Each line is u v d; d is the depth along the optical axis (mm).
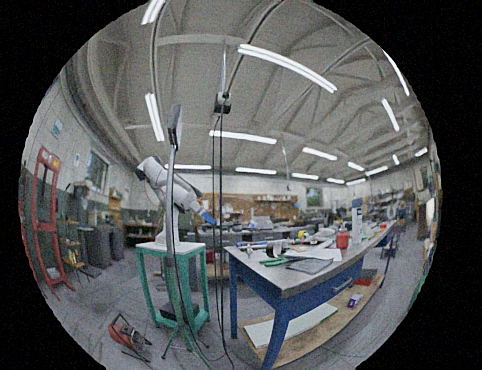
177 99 3149
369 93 1082
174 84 2701
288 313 328
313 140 4635
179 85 2765
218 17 832
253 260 607
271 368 265
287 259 530
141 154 4595
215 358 510
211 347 657
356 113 3183
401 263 635
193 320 778
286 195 6119
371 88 933
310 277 338
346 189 7515
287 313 327
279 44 1669
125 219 4094
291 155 5748
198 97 3218
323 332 468
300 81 2726
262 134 3416
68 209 1235
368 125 2136
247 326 757
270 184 6018
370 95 1085
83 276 1055
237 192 5616
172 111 549
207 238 1923
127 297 1178
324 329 499
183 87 2847
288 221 5269
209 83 2867
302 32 900
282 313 324
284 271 429
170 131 529
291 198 6053
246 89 3114
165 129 3020
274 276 397
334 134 4487
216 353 578
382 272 955
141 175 862
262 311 1240
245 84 2969
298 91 1909
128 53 1152
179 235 2338
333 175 7262
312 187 6660
